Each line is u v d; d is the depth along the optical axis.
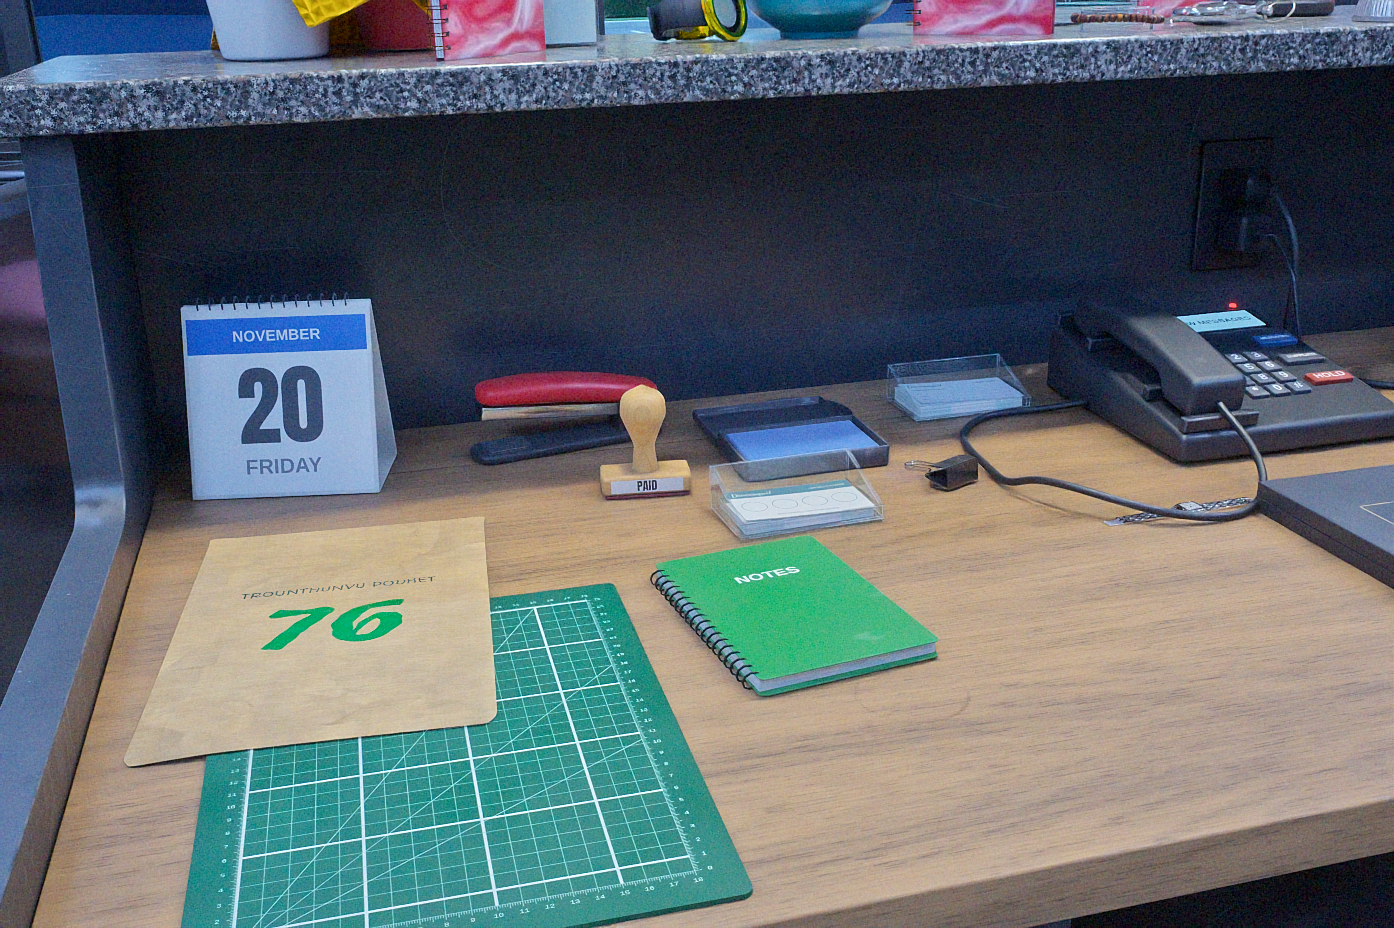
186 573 0.850
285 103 0.830
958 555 0.846
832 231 1.140
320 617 0.780
